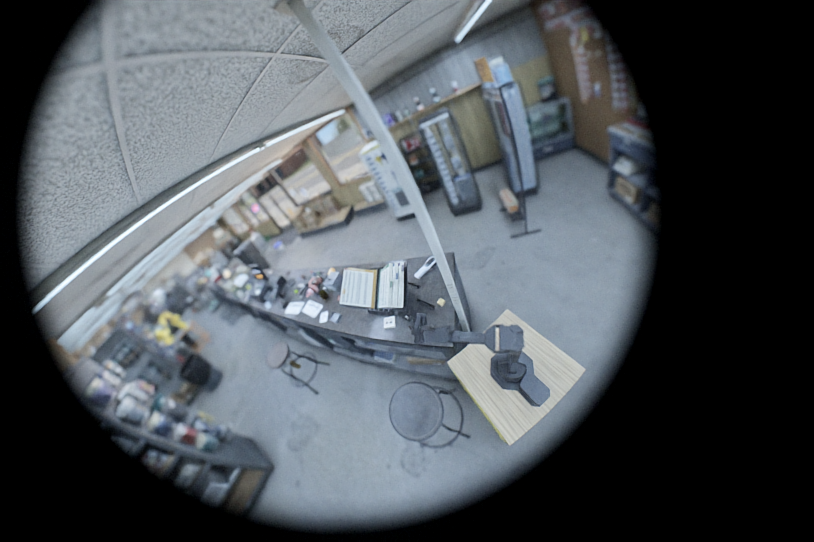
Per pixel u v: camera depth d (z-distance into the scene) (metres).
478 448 0.677
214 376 2.491
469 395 1.018
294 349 2.500
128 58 0.234
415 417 0.719
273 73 0.785
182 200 1.630
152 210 0.979
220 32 0.365
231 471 0.866
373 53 1.327
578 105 1.600
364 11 0.644
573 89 1.566
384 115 3.545
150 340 2.402
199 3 0.247
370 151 3.177
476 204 2.613
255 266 2.407
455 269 1.207
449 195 2.952
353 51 1.078
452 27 1.549
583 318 0.835
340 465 0.964
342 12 0.584
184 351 2.930
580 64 1.233
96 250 0.676
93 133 0.296
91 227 0.575
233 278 3.334
